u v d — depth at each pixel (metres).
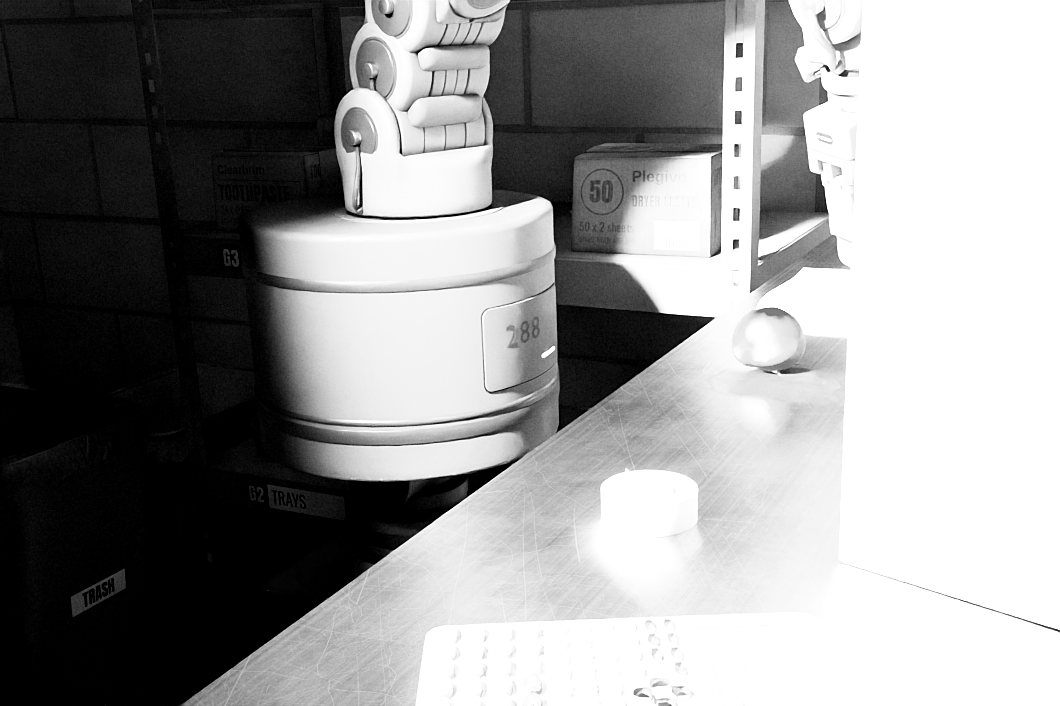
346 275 1.185
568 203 2.027
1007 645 0.555
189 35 2.311
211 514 1.966
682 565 0.643
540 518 0.708
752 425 0.855
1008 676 0.530
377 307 1.191
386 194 1.238
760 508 0.713
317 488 1.856
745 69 1.395
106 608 1.928
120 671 1.978
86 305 2.628
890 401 0.599
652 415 0.883
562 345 2.145
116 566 1.933
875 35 0.559
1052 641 0.558
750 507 0.715
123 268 2.550
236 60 2.281
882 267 0.585
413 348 1.205
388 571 0.646
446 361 1.218
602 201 1.575
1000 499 0.571
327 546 2.208
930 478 0.593
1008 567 0.576
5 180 2.628
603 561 0.650
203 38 2.299
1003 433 0.562
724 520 0.698
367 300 1.189
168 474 2.068
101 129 2.473
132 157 2.457
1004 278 0.545
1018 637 0.562
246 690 0.536
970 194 0.547
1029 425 0.553
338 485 1.850
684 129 1.941
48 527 1.795
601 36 1.957
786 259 1.613
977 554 0.586
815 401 0.903
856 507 0.626
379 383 1.214
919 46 0.547
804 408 0.888
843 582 0.619
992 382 0.560
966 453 0.577
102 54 2.416
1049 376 0.542
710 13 1.871
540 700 0.490
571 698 0.496
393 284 1.183
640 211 1.559
